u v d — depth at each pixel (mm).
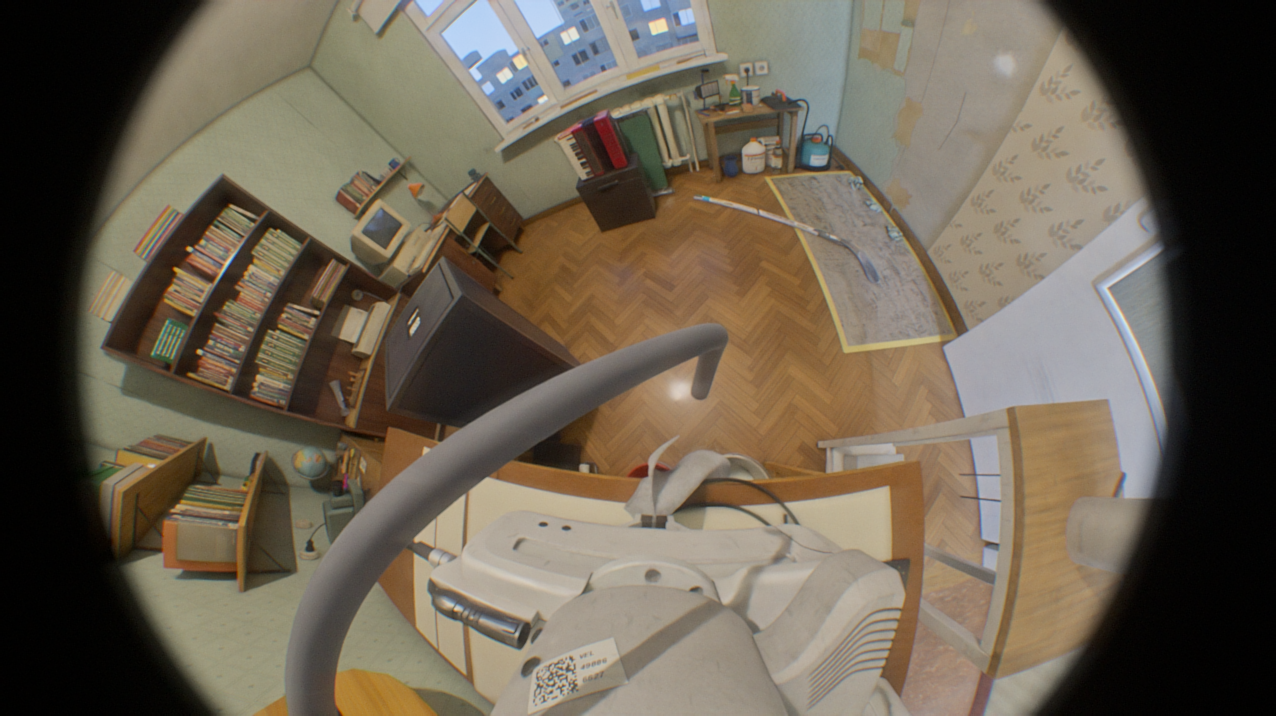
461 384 657
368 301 1305
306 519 477
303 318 771
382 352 1244
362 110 895
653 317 1328
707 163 1679
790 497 222
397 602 340
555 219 2190
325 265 966
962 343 527
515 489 355
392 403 504
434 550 84
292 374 701
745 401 990
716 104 1219
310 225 834
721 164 1666
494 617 55
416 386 545
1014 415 94
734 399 1012
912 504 152
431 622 290
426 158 1497
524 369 818
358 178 1022
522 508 337
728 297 1205
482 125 1345
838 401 824
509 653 230
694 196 1573
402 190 1488
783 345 1009
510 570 74
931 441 390
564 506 316
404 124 1149
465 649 247
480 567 73
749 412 966
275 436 629
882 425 703
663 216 1629
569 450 1153
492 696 188
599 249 1729
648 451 1065
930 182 574
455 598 58
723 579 72
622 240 1676
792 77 902
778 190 1351
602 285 1566
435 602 54
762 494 236
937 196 565
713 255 1339
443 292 586
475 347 633
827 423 814
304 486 724
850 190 1131
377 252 1109
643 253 1547
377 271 1377
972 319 525
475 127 1348
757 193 1407
